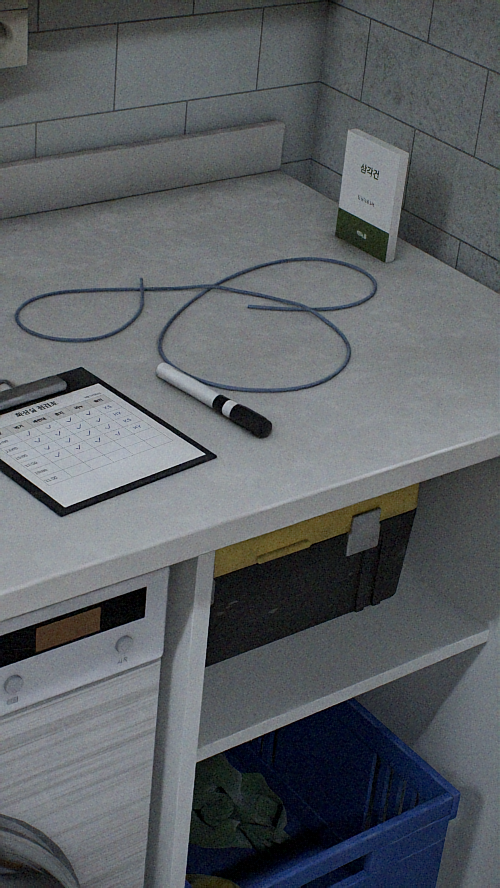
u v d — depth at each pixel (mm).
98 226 1778
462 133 1792
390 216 1733
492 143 1758
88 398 1432
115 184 1839
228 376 1499
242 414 1410
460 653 1891
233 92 1902
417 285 1716
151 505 1295
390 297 1684
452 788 1853
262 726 1663
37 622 1275
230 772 2092
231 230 1801
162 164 1867
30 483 1302
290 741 2111
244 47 1881
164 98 1846
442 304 1680
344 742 2007
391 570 1843
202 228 1799
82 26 1737
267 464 1367
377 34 1867
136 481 1319
